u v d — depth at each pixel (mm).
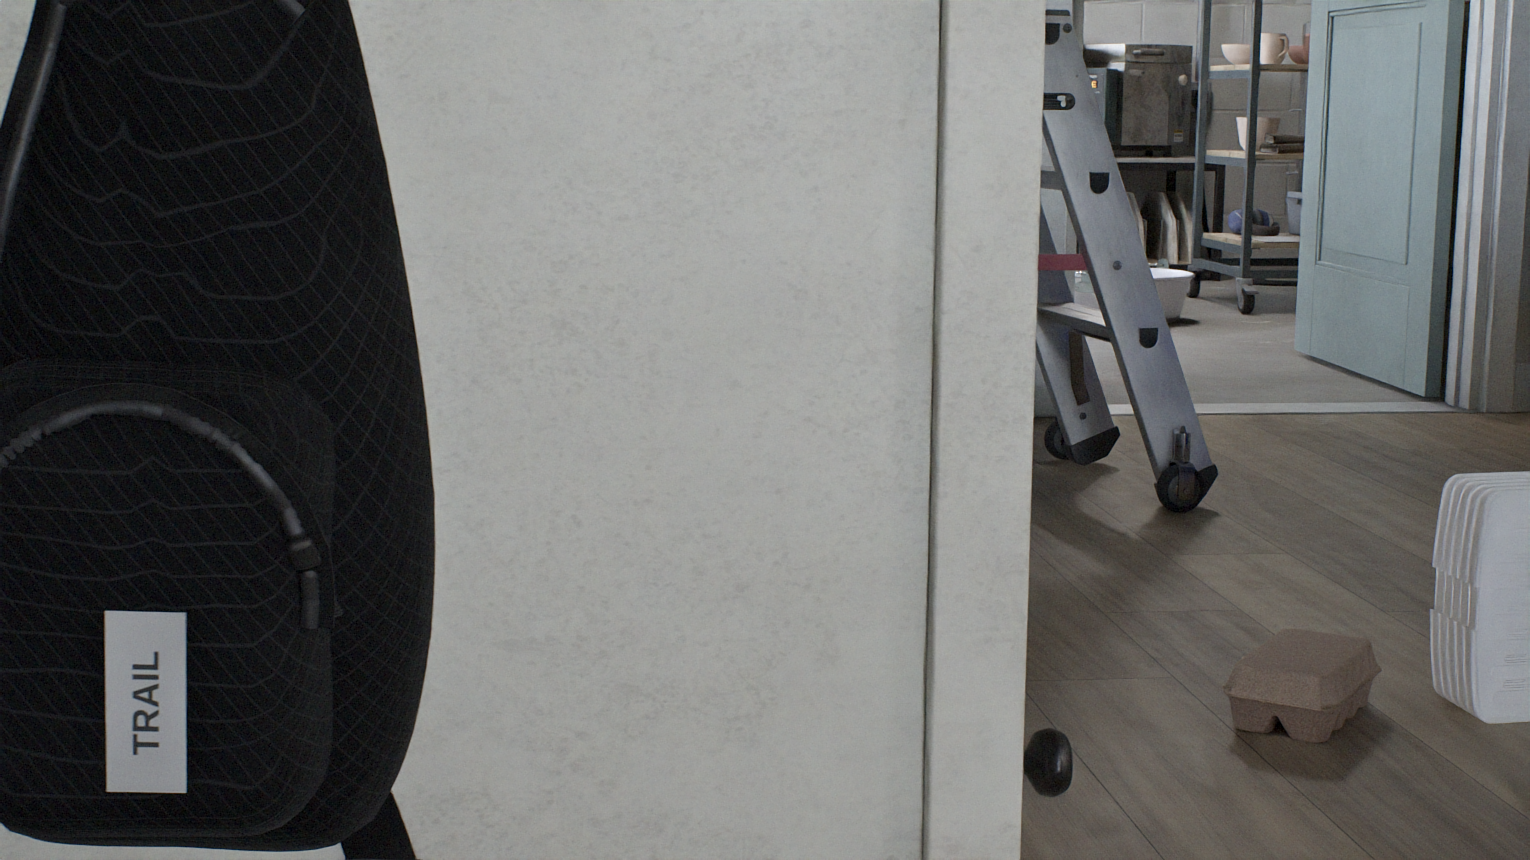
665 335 730
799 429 741
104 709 626
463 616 738
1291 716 2050
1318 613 2575
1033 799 1878
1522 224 4209
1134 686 2245
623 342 729
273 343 643
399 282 675
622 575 743
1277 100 7921
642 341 729
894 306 738
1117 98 7338
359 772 683
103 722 627
